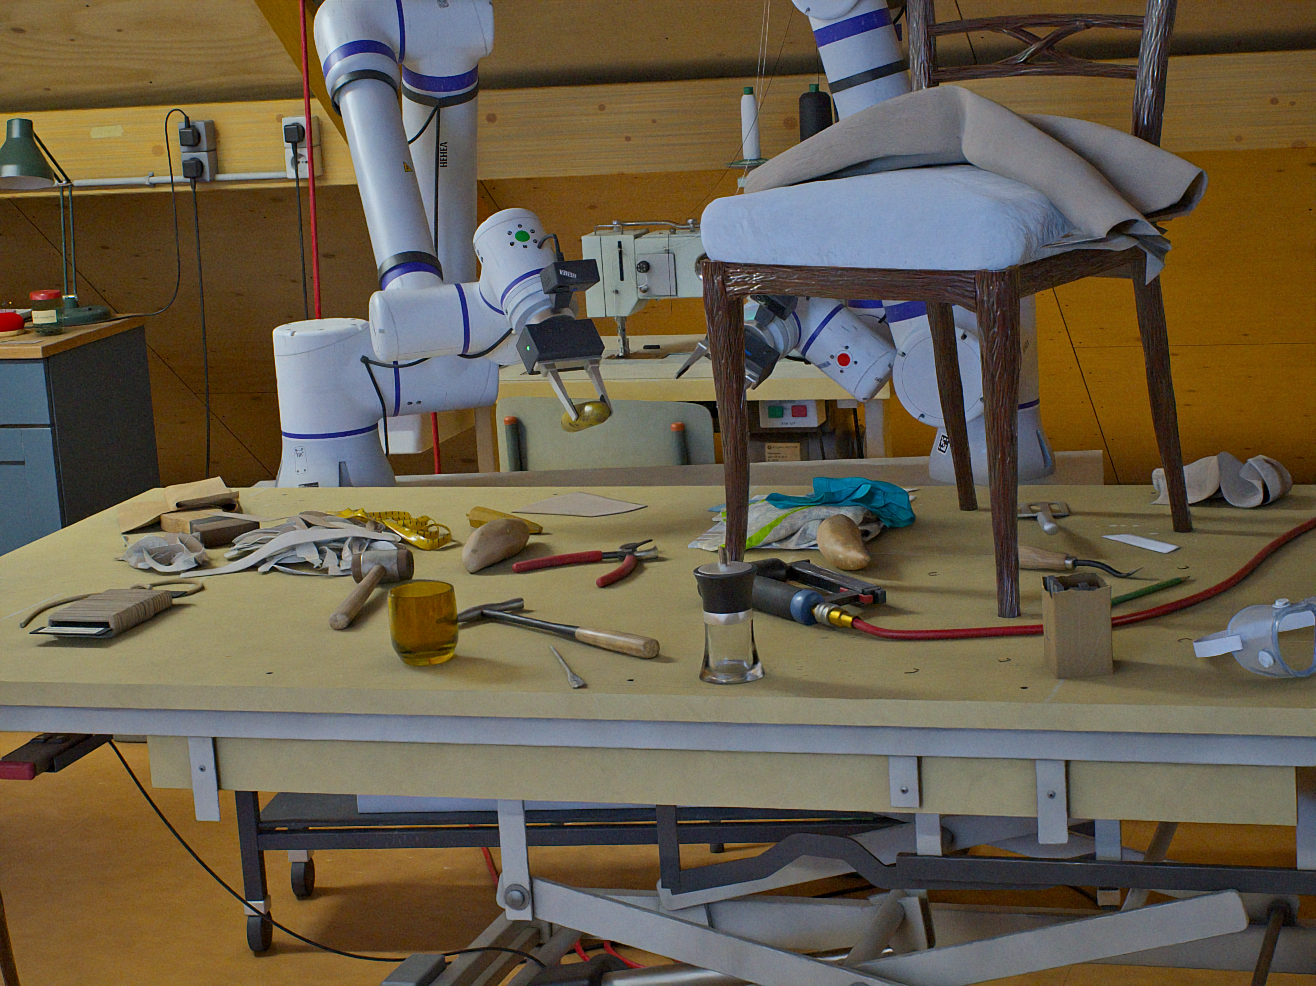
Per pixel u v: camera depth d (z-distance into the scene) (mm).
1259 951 3866
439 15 4296
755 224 3430
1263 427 7135
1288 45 5576
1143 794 3004
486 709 3150
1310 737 2918
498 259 3909
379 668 3274
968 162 3650
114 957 4737
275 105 6190
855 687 3060
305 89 5356
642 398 5259
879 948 3524
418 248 4042
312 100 6162
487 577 3697
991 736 3022
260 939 4686
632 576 3647
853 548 3563
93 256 7087
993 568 3558
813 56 5828
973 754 3032
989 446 3295
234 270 7059
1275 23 5513
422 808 4676
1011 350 3258
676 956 3423
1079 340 6830
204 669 3323
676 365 5403
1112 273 3645
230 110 6225
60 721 3368
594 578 3650
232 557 3922
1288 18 5492
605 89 5956
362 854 5183
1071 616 3027
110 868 5200
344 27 4249
